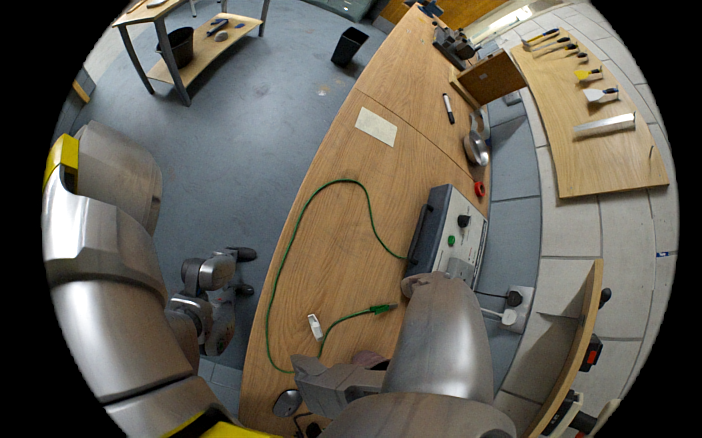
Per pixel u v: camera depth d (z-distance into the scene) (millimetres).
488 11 875
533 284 409
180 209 838
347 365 82
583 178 306
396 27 531
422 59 567
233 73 975
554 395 115
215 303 619
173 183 813
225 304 644
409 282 167
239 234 1019
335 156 375
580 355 109
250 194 1063
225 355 868
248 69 1030
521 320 380
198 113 875
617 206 188
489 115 788
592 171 273
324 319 342
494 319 479
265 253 1087
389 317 411
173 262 791
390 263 420
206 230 920
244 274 1014
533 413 172
